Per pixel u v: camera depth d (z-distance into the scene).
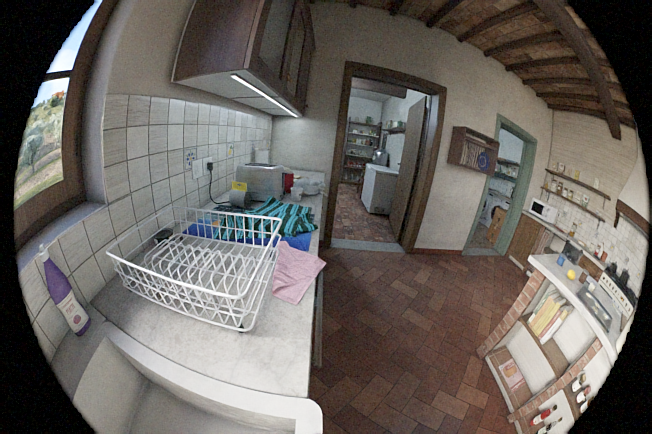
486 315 1.401
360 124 5.515
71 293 0.110
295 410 0.199
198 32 0.360
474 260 2.413
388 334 1.290
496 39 1.012
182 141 0.612
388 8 1.271
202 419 0.217
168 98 0.452
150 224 0.493
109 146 0.262
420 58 1.562
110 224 0.305
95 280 0.228
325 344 1.177
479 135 1.728
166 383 0.191
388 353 1.128
